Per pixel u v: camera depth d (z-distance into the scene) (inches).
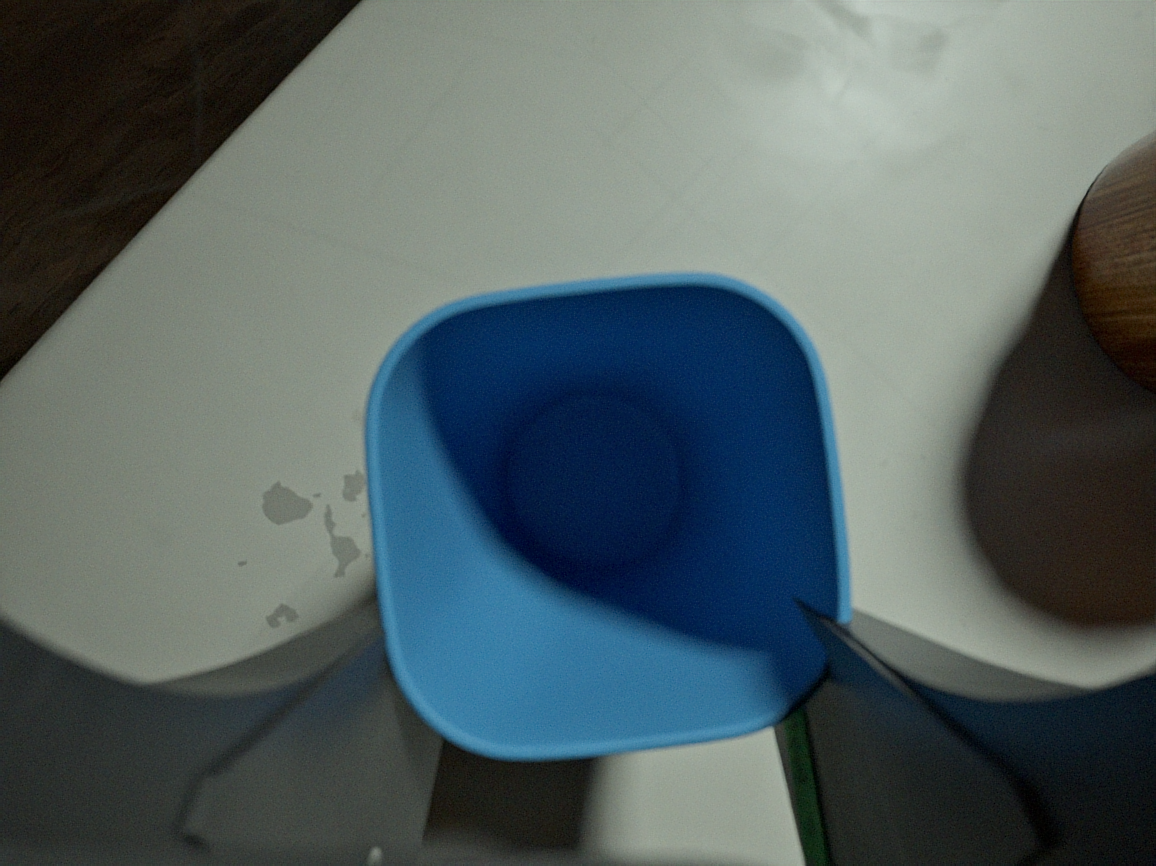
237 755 2.48
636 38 7.96
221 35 12.08
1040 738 2.14
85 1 9.77
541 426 7.76
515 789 7.80
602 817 7.79
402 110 7.96
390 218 7.94
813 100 7.92
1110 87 7.89
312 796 3.04
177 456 7.91
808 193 7.90
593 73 7.95
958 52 7.92
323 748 3.14
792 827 7.76
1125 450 7.81
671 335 5.05
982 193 7.88
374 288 7.93
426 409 4.73
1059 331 7.85
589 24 7.96
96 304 7.99
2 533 7.91
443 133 7.95
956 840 2.59
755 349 4.47
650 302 4.26
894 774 3.11
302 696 3.00
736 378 5.05
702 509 6.78
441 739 5.15
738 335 4.49
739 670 4.48
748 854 7.76
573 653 5.24
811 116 7.92
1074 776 1.99
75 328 7.98
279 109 8.01
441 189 7.94
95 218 13.13
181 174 14.04
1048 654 7.78
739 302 4.06
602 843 7.78
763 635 4.63
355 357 7.91
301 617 7.86
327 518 7.88
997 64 7.91
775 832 7.76
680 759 7.79
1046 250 7.86
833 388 7.86
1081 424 7.82
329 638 3.71
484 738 3.94
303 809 2.96
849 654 3.58
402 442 4.36
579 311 4.33
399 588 4.07
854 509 7.83
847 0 7.94
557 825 7.79
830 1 7.94
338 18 14.20
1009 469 7.82
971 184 7.89
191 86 12.44
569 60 7.96
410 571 4.29
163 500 7.90
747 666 4.47
